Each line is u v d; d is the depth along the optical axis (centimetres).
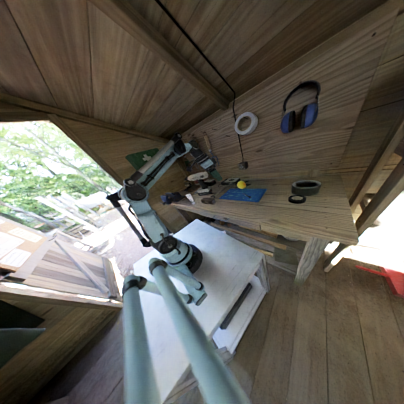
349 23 32.0
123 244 198.2
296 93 44.4
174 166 121.6
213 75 45.7
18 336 56.0
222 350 50.7
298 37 34.7
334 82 38.2
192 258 45.5
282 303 71.6
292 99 46.1
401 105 36.7
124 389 61.4
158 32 31.9
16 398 66.9
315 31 33.4
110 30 31.3
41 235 105.9
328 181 54.0
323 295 69.1
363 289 66.2
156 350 28.4
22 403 66.6
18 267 66.6
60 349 77.6
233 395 5.7
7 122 51.3
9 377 64.0
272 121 54.7
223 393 5.8
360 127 44.2
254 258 41.3
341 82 37.5
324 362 50.8
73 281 88.0
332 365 49.7
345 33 32.3
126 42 34.0
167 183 118.7
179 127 86.4
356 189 54.7
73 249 126.4
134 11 27.6
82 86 48.1
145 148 98.0
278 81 44.8
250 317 62.7
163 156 34.5
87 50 35.6
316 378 48.3
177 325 9.2
